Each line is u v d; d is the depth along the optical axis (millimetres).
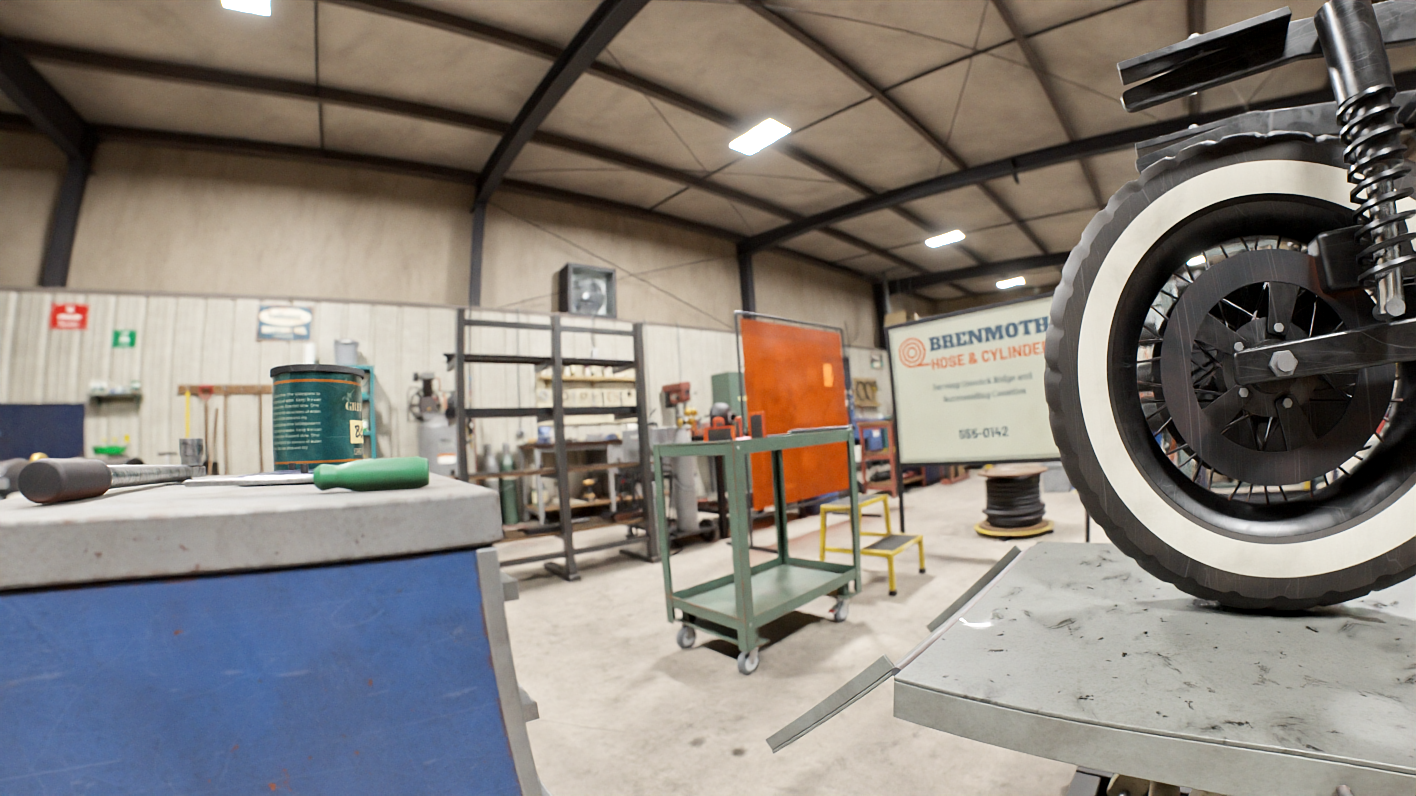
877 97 4010
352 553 258
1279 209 372
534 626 2129
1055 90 3690
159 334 2874
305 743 212
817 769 1036
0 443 1844
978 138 4822
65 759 117
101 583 150
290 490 339
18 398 1976
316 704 224
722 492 4062
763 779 1017
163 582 175
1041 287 11451
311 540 241
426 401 4326
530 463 5499
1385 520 282
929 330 2995
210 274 3402
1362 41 219
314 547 241
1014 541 2881
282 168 3893
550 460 5651
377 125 3993
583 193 6521
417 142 4486
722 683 1560
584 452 5964
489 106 4068
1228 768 234
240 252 3615
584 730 1260
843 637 1861
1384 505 286
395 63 3161
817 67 3828
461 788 275
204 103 2768
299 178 4035
